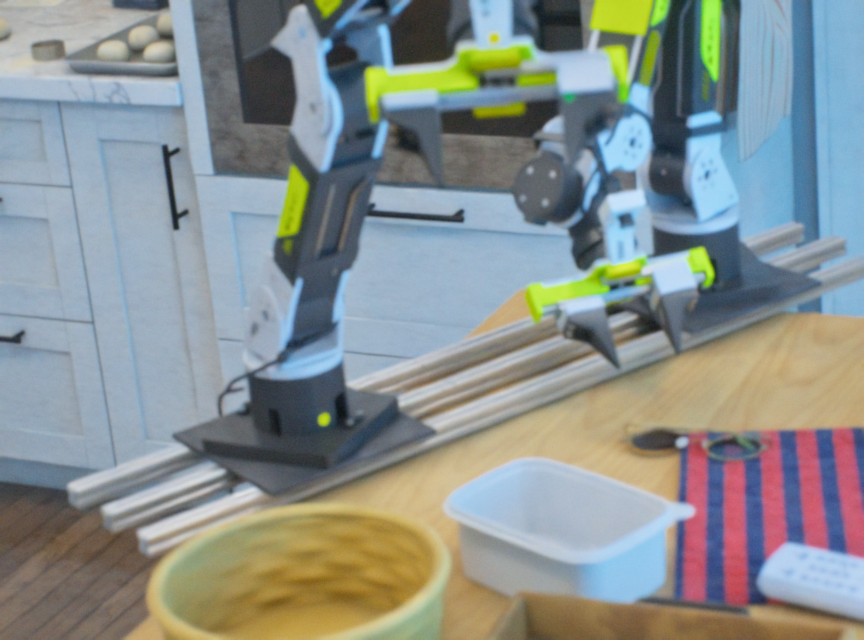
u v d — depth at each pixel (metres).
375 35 1.874
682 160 2.318
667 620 1.726
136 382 4.007
